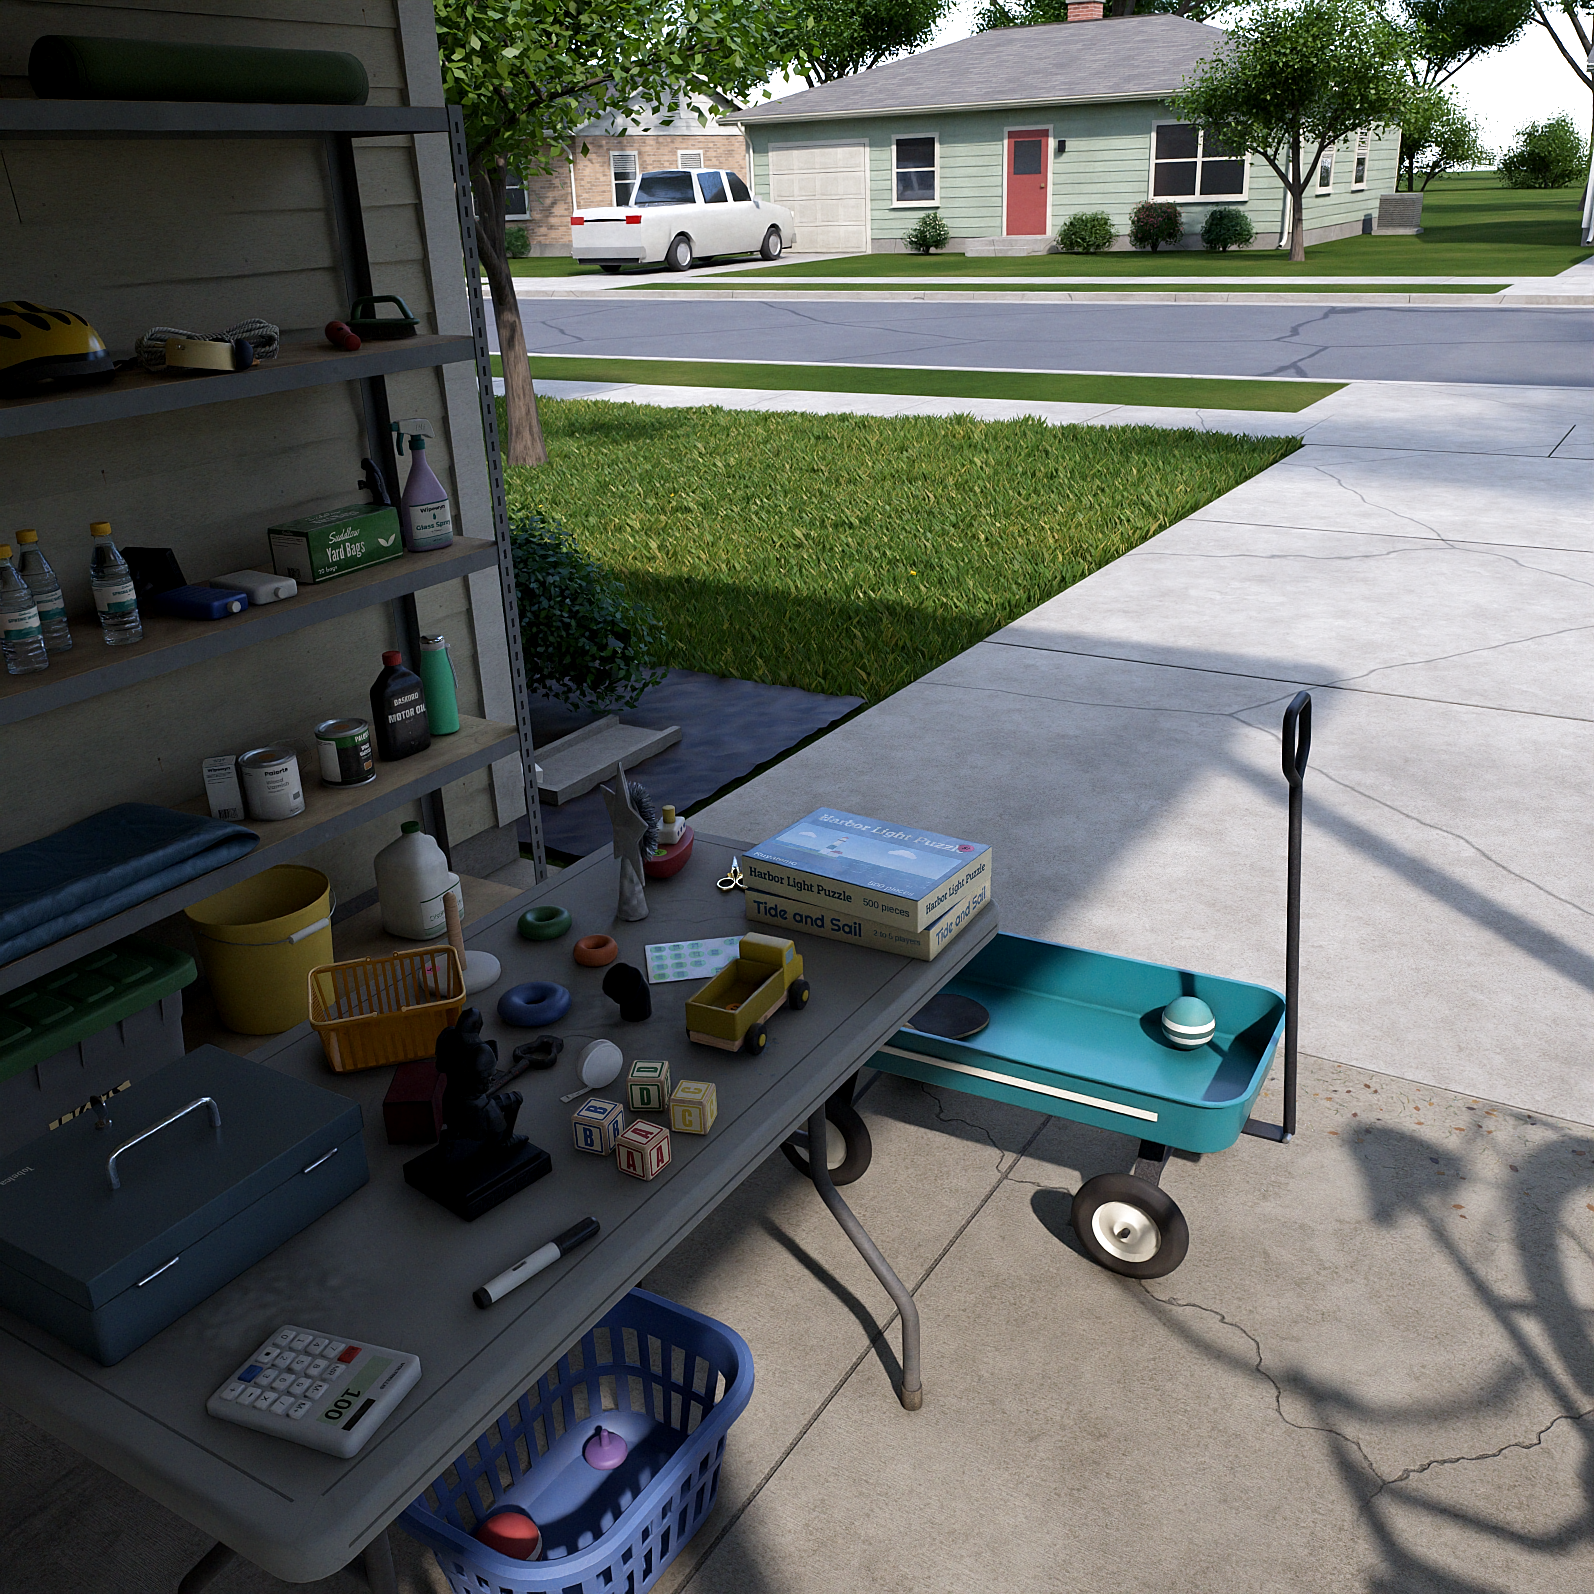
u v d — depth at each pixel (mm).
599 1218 1437
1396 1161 2670
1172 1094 2275
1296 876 2249
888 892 1860
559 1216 1442
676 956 1912
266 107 2554
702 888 2098
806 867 1936
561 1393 2099
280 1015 3010
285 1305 1341
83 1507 2070
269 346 2806
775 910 1973
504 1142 1492
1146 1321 2325
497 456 3164
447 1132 1474
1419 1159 2673
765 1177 2696
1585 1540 1931
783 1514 2015
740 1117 1583
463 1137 1489
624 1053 1708
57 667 2483
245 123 2525
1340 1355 2244
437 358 2978
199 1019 3091
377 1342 1293
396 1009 1819
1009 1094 2435
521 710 3368
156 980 2678
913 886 1873
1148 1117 2310
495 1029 1767
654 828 1950
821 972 1864
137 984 2667
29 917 2447
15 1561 1992
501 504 3200
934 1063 2474
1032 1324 2329
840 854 1969
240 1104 1475
